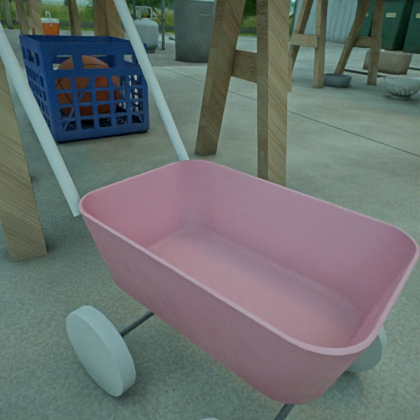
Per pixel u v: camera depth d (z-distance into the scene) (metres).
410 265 0.287
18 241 0.618
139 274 0.320
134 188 0.416
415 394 0.438
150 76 0.462
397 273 0.323
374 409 0.418
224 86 1.018
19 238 0.617
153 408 0.405
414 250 0.311
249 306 0.370
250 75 0.931
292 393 0.259
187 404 0.412
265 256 0.440
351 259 0.373
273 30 0.760
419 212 0.872
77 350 0.431
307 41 2.406
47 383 0.426
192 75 2.687
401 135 1.488
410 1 6.377
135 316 0.527
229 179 0.454
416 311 0.566
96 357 0.394
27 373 0.436
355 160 1.184
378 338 0.406
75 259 0.640
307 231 0.399
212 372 0.450
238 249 0.459
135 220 0.426
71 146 1.164
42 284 0.578
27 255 0.631
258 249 0.445
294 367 0.229
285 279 0.412
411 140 1.429
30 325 0.502
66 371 0.441
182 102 1.837
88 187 0.902
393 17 6.587
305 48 6.137
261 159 0.870
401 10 6.431
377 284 0.349
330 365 0.218
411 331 0.528
